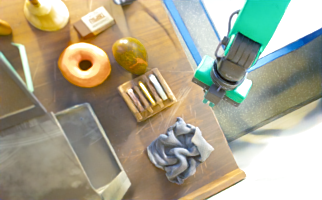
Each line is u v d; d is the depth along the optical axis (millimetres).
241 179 852
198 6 1802
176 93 883
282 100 1911
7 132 507
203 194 826
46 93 811
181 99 886
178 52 887
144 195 859
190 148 868
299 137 1071
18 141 510
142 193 857
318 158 754
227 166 913
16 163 509
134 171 854
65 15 818
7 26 776
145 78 828
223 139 912
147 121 864
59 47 820
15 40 800
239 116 1845
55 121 522
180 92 886
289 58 1927
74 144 819
